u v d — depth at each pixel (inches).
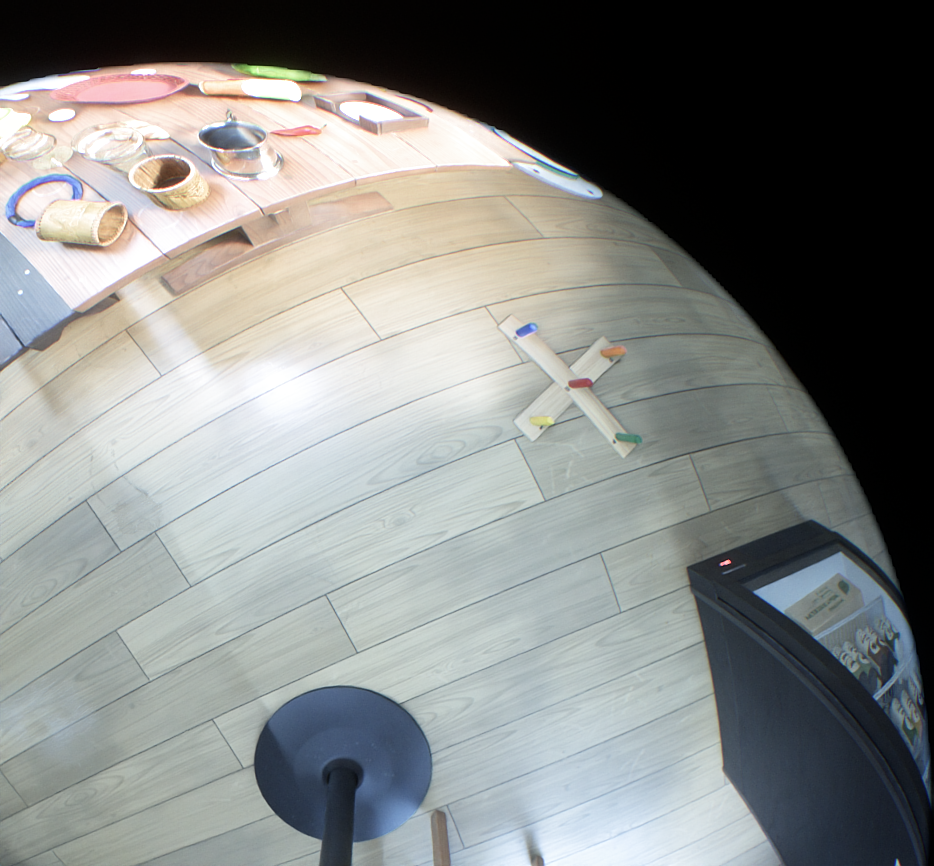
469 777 67.49
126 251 22.71
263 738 70.88
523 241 30.42
